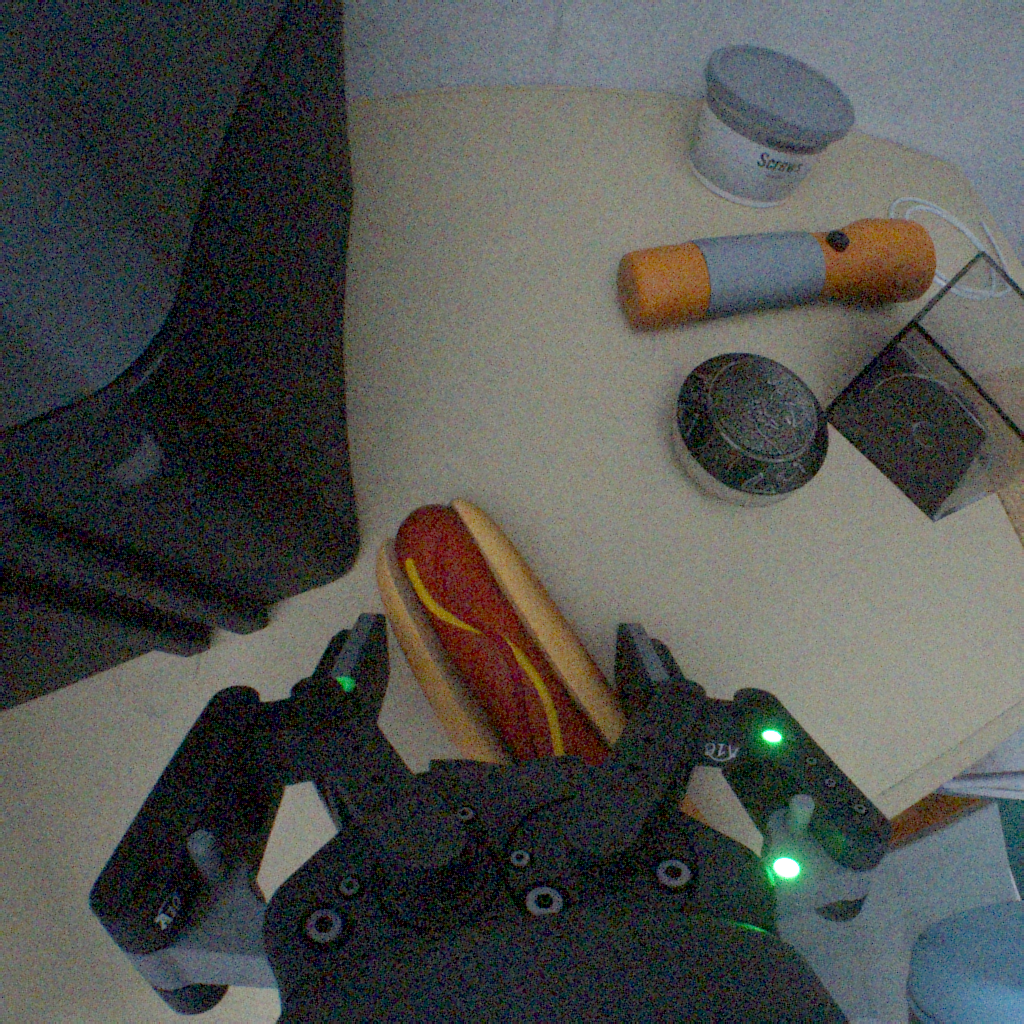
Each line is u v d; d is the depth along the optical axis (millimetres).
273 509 72
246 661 96
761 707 128
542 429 171
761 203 256
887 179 337
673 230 226
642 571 178
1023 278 391
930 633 235
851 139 334
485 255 173
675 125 248
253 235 50
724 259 191
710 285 192
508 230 180
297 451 79
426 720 127
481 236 173
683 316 196
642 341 202
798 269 213
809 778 105
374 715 96
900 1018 257
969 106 343
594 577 168
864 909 272
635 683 135
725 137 213
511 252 179
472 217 172
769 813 111
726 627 188
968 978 124
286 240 68
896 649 224
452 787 70
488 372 165
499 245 177
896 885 287
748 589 197
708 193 245
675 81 248
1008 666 255
